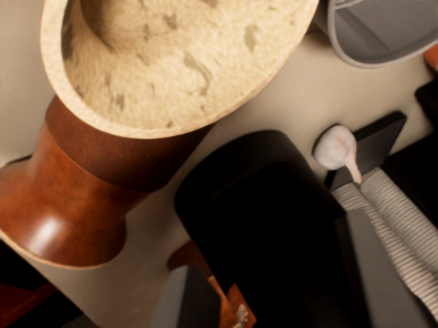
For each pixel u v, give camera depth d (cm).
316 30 38.0
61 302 257.2
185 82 18.9
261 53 18.6
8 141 31.6
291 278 39.1
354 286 5.4
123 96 17.1
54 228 27.8
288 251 40.0
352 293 5.4
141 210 47.8
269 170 44.4
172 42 19.5
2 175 29.8
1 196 28.4
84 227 28.5
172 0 21.0
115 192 26.7
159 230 53.5
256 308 40.6
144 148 24.8
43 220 27.7
